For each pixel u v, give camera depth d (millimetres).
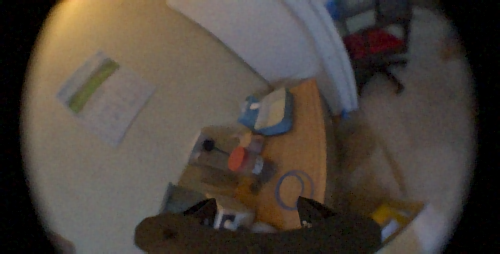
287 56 602
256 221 284
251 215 282
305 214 69
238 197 411
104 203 127
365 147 581
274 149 411
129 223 162
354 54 515
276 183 321
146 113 308
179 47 435
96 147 156
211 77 541
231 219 238
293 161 319
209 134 473
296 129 376
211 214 79
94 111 160
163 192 288
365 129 631
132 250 118
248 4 373
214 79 552
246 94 691
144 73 312
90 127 146
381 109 549
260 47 598
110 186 164
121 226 137
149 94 321
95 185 124
